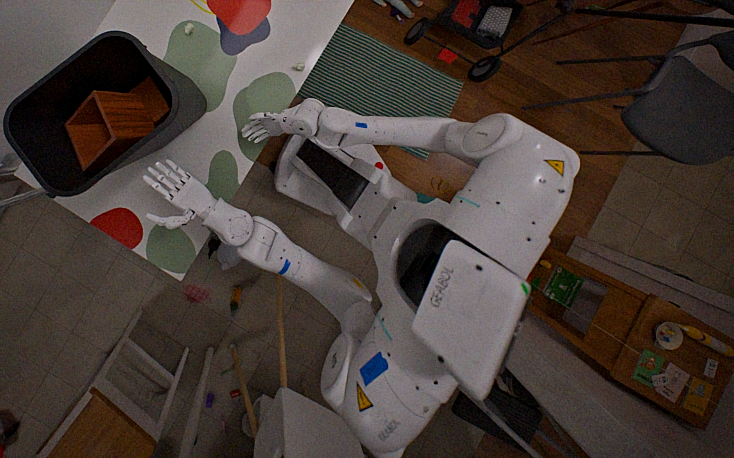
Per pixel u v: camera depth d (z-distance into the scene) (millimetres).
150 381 1522
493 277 236
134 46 563
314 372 1522
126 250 1553
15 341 1532
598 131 1576
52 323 1536
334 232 1554
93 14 837
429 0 1611
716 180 1563
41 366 1526
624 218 1554
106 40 510
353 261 1547
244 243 551
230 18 886
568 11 1120
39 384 1522
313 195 1190
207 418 1513
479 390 216
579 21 1386
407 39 1539
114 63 592
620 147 1572
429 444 1504
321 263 593
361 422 301
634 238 1550
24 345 1531
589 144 1573
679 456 677
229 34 884
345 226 609
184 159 867
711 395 940
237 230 529
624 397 907
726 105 1108
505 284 229
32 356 1529
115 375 1523
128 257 1551
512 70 1592
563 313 1392
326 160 951
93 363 1526
